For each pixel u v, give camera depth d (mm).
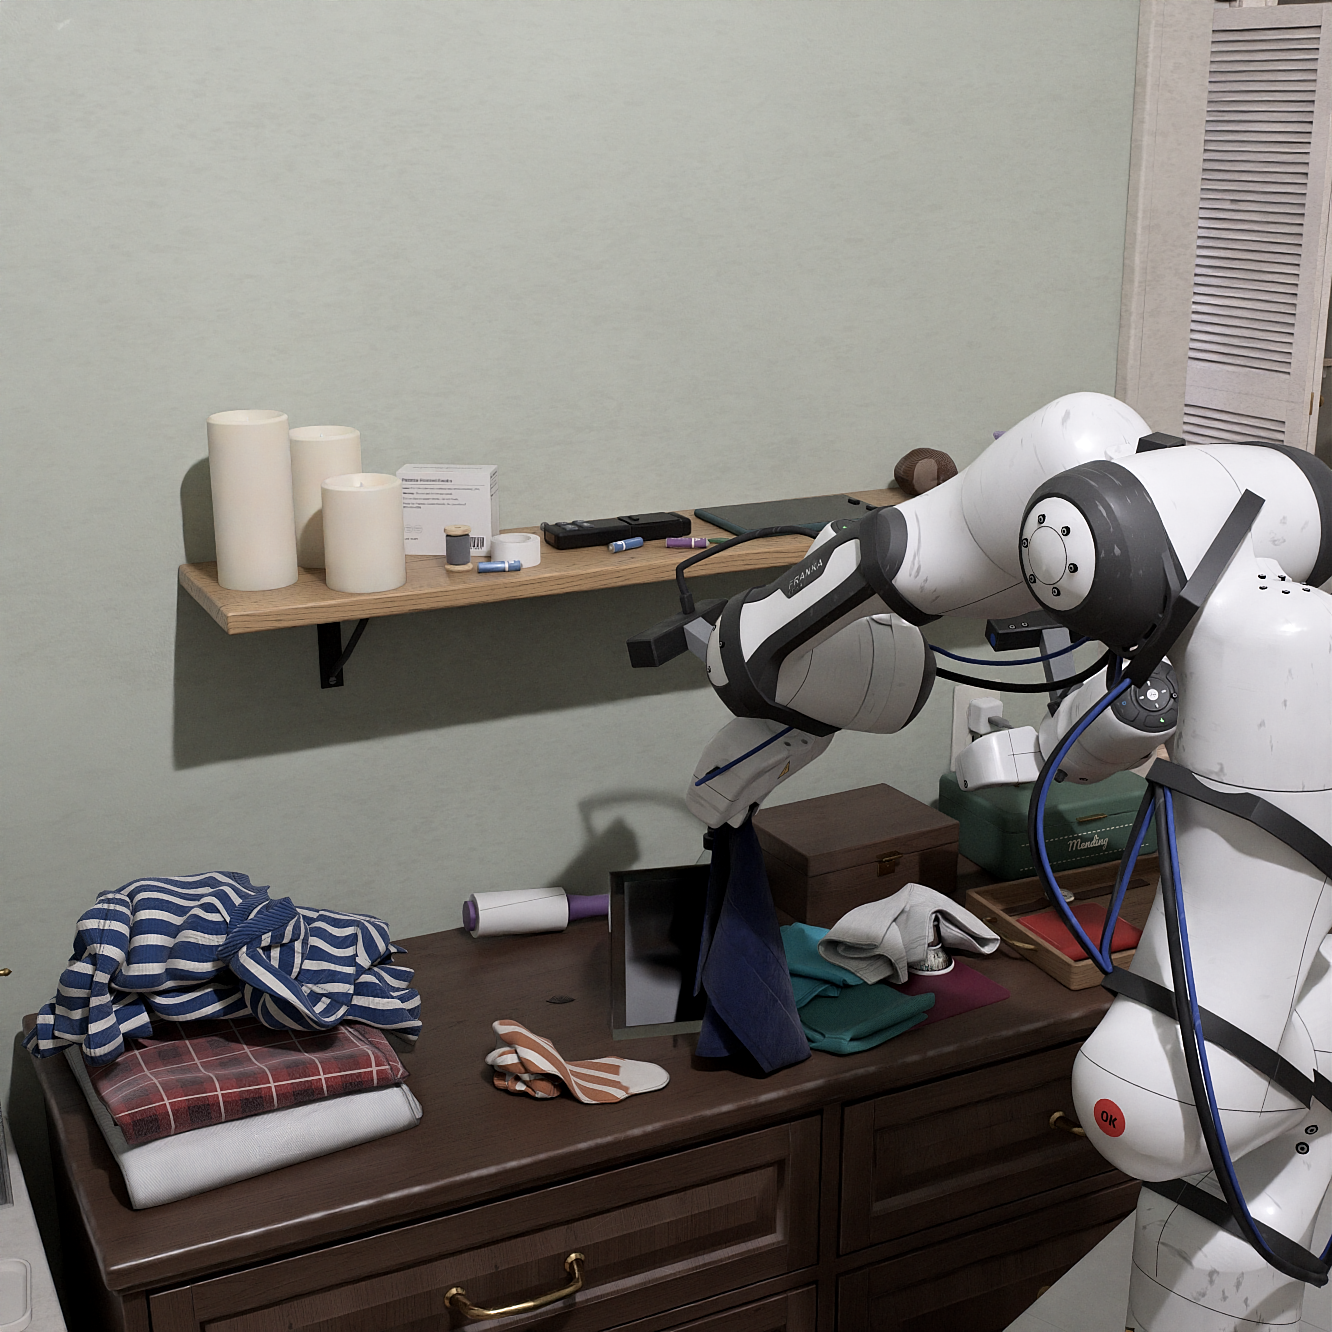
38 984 1861
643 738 2107
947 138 2078
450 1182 1549
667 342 1988
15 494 1725
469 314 1880
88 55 1653
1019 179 2136
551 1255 1638
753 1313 1763
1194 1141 1046
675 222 1955
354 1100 1600
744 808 1604
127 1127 1507
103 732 1823
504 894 1985
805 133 1996
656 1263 1702
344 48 1753
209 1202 1515
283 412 1820
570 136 1878
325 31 1741
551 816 2079
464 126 1826
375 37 1763
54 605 1769
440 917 2050
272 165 1752
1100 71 2147
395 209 1817
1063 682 1386
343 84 1762
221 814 1902
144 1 1662
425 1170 1561
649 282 1960
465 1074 1718
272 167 1752
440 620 1955
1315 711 1026
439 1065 1734
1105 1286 1451
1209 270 5069
